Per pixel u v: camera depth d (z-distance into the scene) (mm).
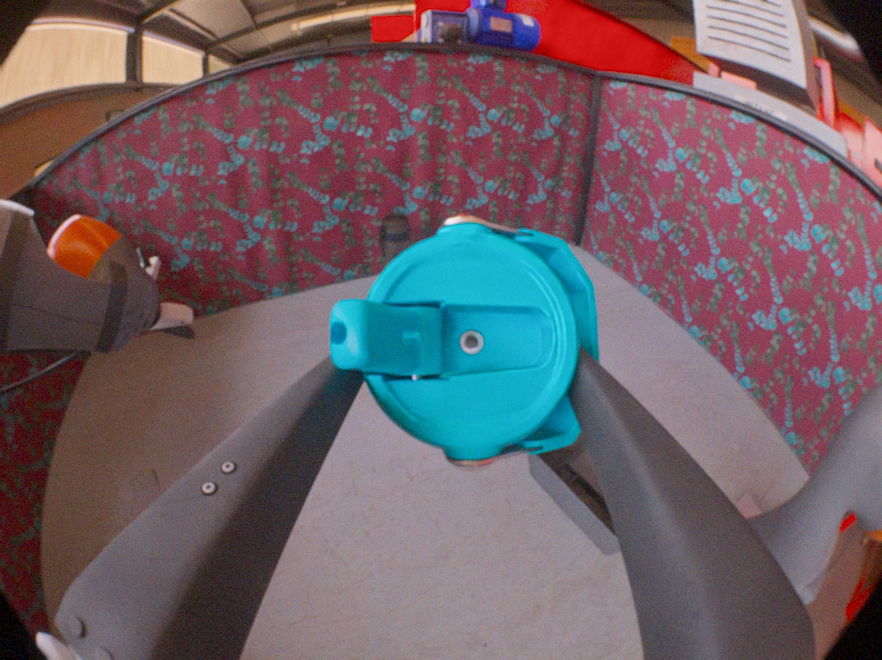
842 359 298
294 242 875
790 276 438
